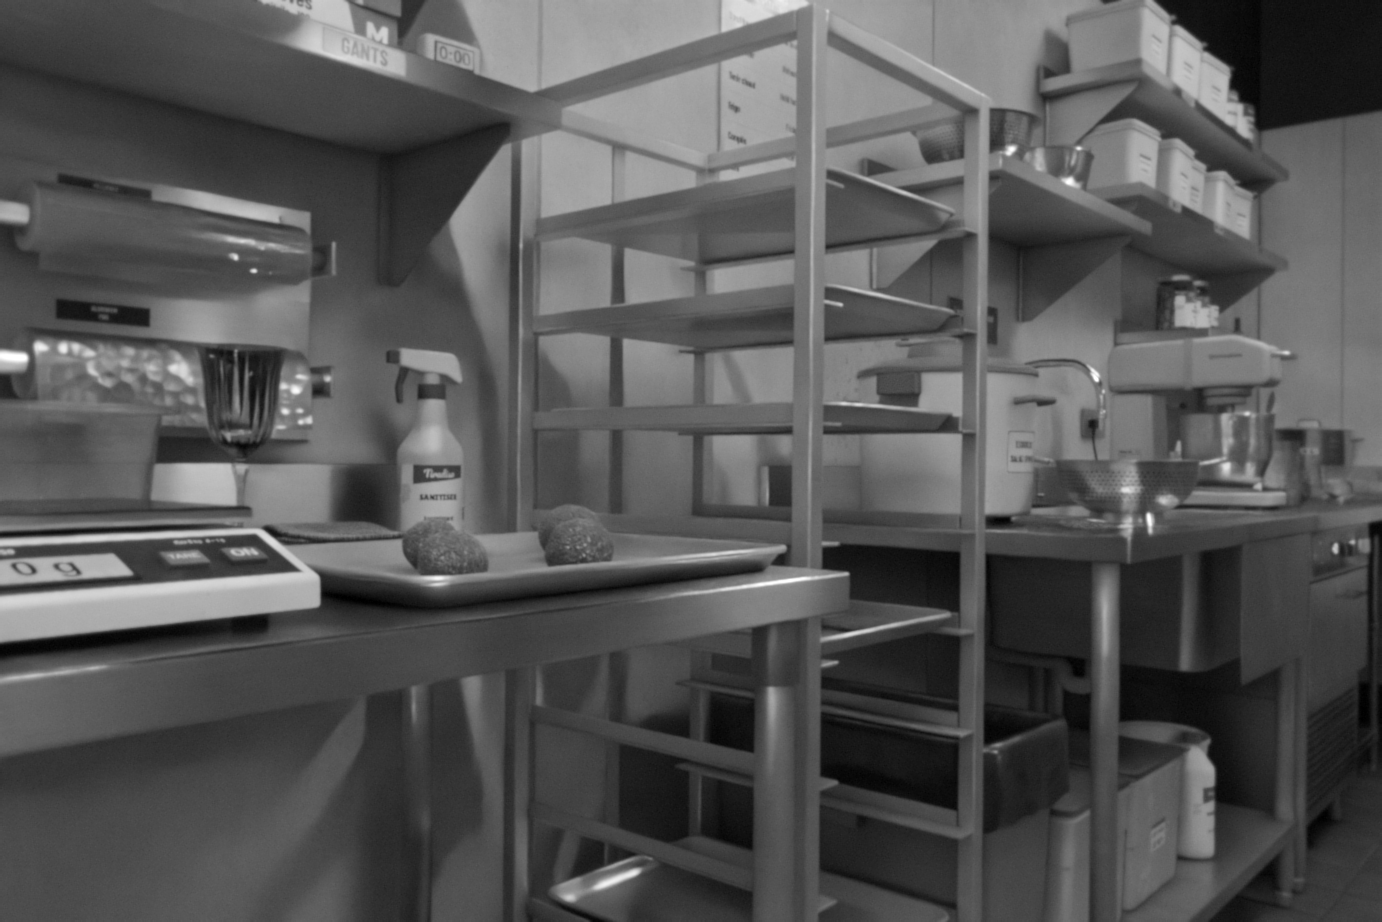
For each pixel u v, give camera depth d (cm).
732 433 171.4
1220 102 347.4
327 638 68.2
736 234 152.5
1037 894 168.4
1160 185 320.2
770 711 109.5
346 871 148.5
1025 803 158.7
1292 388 465.0
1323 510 278.9
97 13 103.5
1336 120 455.3
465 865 163.2
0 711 54.8
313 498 141.9
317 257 136.6
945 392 198.3
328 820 146.5
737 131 208.7
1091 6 336.4
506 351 168.4
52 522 68.4
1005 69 293.4
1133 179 301.4
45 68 118.4
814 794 120.6
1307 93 462.3
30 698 55.8
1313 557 271.2
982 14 283.5
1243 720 278.6
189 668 61.8
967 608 149.4
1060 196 242.1
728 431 166.1
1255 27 467.9
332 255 136.7
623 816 187.7
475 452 164.1
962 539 150.0
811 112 120.1
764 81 214.8
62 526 69.0
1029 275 298.5
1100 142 305.6
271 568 73.0
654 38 192.5
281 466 138.6
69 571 64.2
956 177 226.8
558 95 146.6
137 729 59.7
